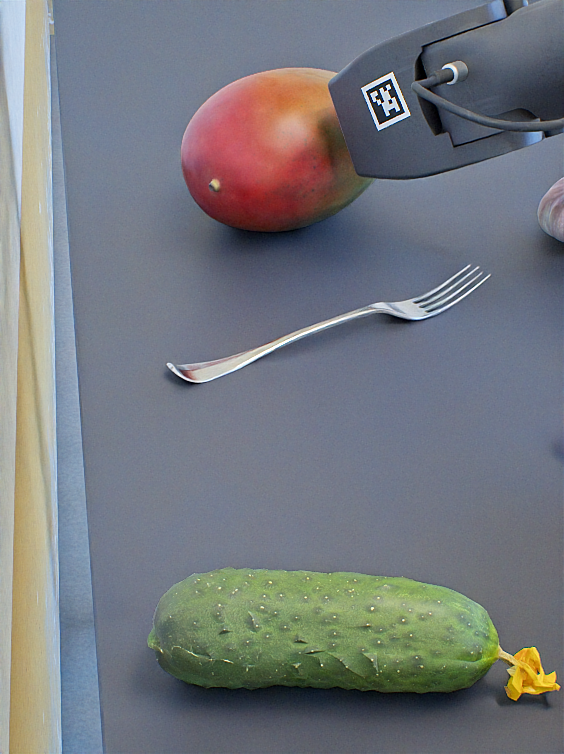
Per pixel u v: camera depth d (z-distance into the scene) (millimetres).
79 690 1812
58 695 1734
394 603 681
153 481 841
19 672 1170
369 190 1143
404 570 774
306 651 679
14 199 1591
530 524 804
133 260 1056
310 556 785
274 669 681
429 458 855
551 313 988
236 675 683
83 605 1939
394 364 938
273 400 907
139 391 917
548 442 867
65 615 1923
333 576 694
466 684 688
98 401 908
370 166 999
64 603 1943
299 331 955
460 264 1045
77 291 1020
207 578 693
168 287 1023
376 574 772
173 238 1082
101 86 1322
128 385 922
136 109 1279
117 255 1062
